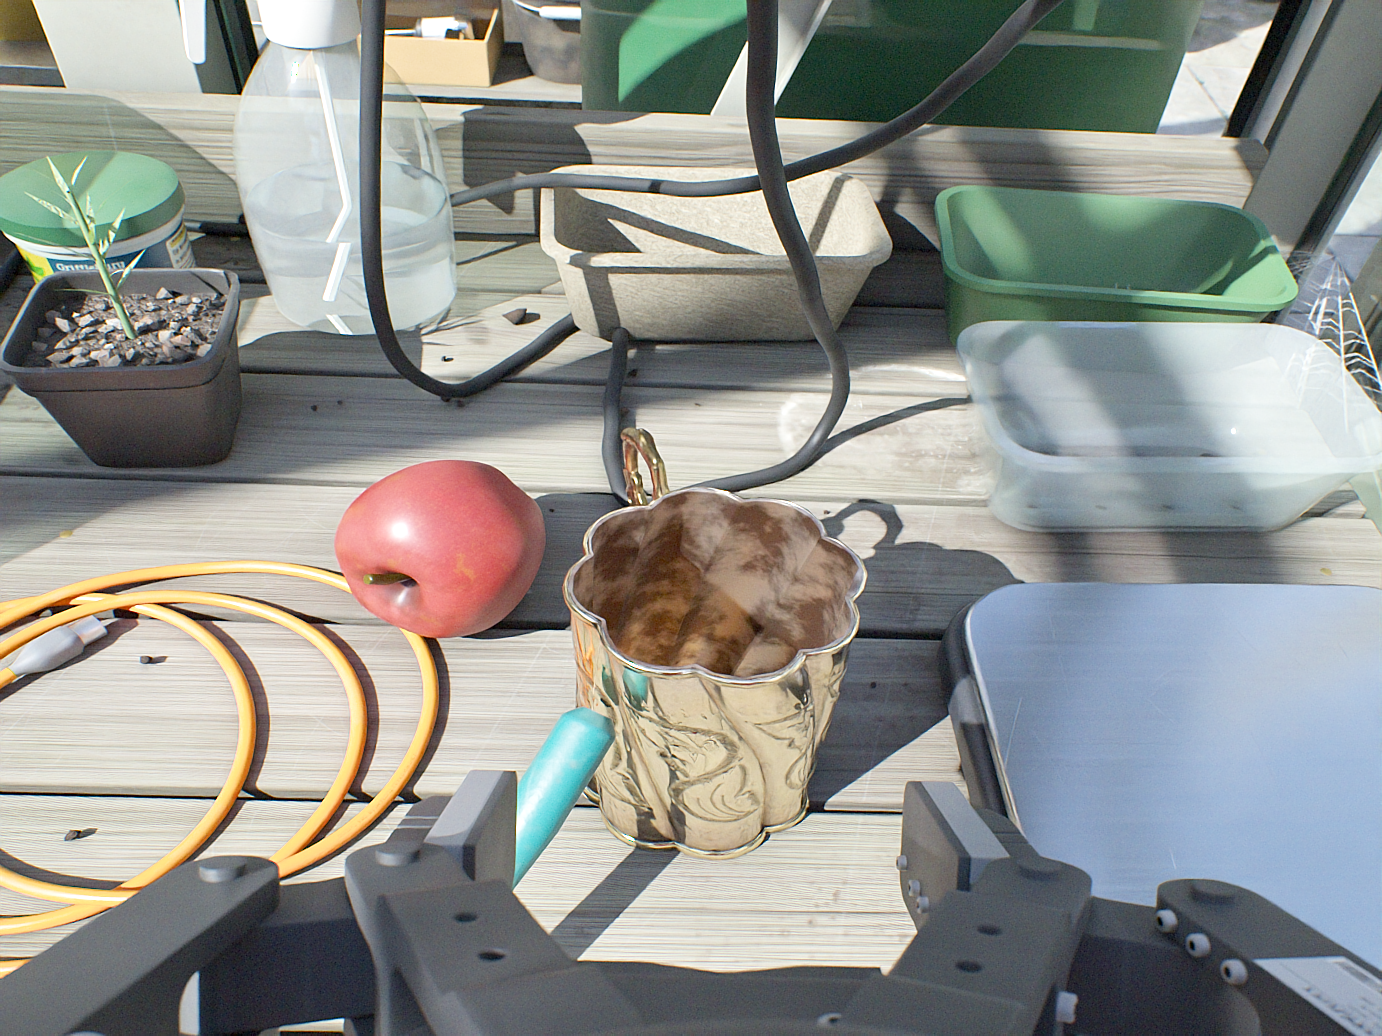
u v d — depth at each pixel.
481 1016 0.091
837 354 0.426
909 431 0.502
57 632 0.386
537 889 0.338
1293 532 0.466
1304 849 0.326
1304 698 0.366
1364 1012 0.109
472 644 0.404
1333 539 0.464
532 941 0.110
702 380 0.522
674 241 0.569
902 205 0.591
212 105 0.552
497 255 0.591
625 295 0.504
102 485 0.454
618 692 0.296
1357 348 0.912
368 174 0.388
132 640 0.398
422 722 0.373
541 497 0.460
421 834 0.163
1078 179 0.579
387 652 0.399
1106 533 0.460
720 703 0.285
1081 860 0.321
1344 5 0.547
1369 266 0.921
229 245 0.586
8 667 0.378
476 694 0.388
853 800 0.365
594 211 0.556
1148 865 0.320
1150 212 0.552
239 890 0.131
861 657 0.407
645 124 0.559
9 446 0.468
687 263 0.485
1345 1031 0.106
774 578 0.341
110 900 0.319
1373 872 0.322
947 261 0.500
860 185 0.548
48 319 0.444
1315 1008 0.110
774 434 0.496
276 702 0.382
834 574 0.317
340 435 0.482
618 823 0.344
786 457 0.485
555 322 0.550
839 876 0.345
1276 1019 0.116
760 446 0.490
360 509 0.368
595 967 0.100
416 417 0.493
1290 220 0.639
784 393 0.517
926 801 0.173
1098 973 0.136
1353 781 0.344
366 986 0.137
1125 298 0.489
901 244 0.609
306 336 0.532
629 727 0.307
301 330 0.536
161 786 0.358
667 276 0.496
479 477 0.378
